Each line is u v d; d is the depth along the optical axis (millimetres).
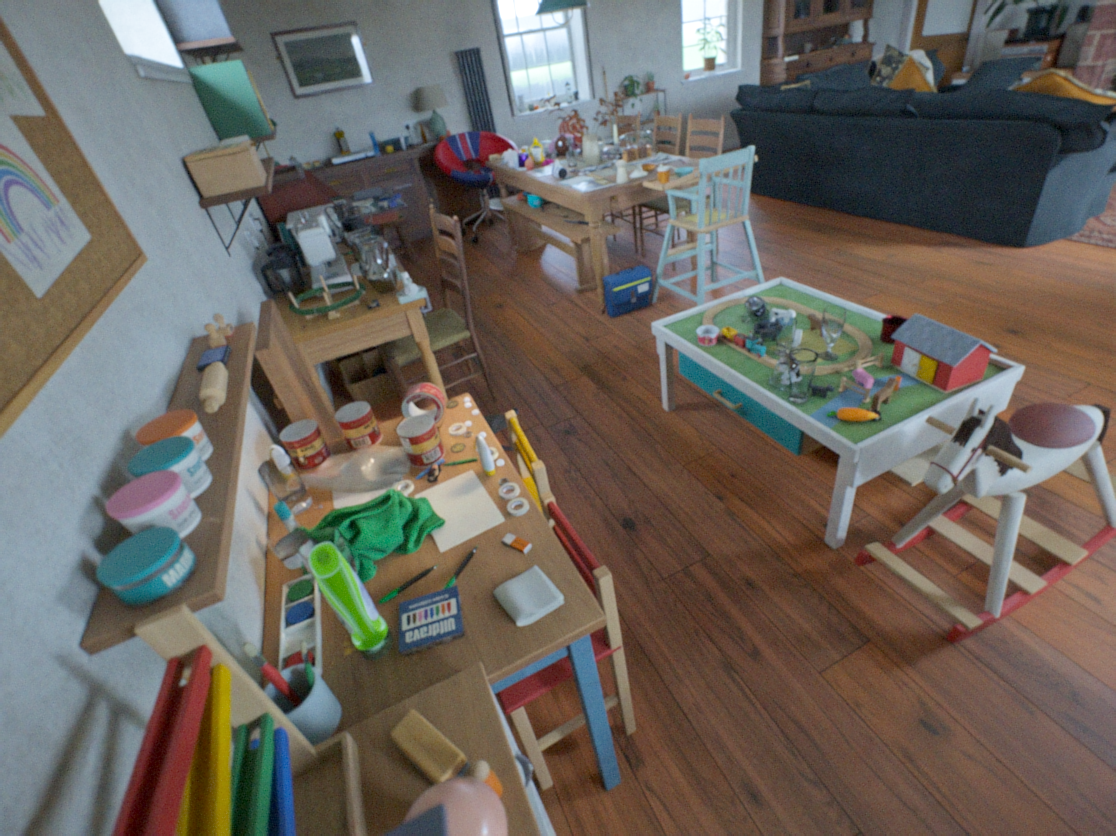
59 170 893
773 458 2215
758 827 1221
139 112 1546
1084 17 5411
